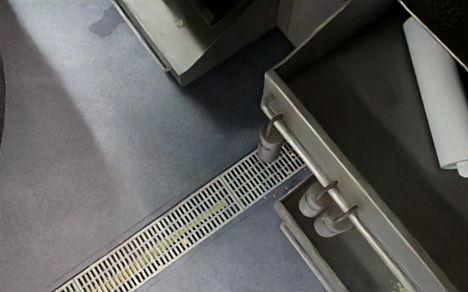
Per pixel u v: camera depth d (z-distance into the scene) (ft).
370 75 1.946
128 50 4.707
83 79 4.621
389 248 1.690
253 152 4.348
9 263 4.089
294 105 1.671
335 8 3.532
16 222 4.199
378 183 1.801
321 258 3.201
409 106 1.897
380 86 1.929
